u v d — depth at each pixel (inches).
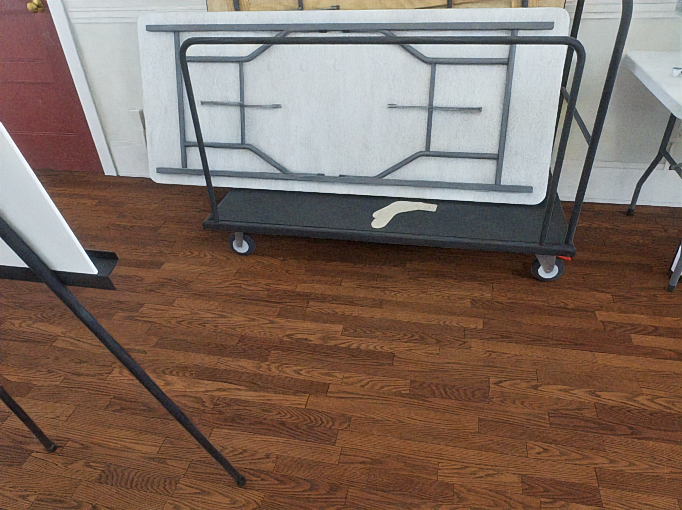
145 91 92.10
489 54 78.87
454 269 84.48
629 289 78.27
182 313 78.00
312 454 56.73
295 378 66.12
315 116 86.96
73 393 65.59
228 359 69.47
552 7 75.65
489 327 72.55
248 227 83.63
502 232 77.99
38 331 75.93
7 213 28.44
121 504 52.79
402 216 83.33
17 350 72.71
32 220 28.47
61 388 66.38
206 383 66.05
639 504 50.51
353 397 63.13
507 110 79.55
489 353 68.35
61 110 115.89
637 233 91.19
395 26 79.50
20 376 68.47
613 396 61.59
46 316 78.78
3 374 68.91
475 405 61.34
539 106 79.36
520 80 78.94
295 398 63.39
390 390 63.81
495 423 59.10
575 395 61.95
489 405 61.26
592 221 95.23
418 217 82.84
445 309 76.19
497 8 77.04
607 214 97.11
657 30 83.16
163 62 89.97
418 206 85.54
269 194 91.92
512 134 81.25
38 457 57.89
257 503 52.26
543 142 80.62
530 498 51.49
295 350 70.36
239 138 90.74
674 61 77.37
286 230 82.41
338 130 86.79
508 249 76.06
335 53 83.55
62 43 105.18
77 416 62.49
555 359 66.96
